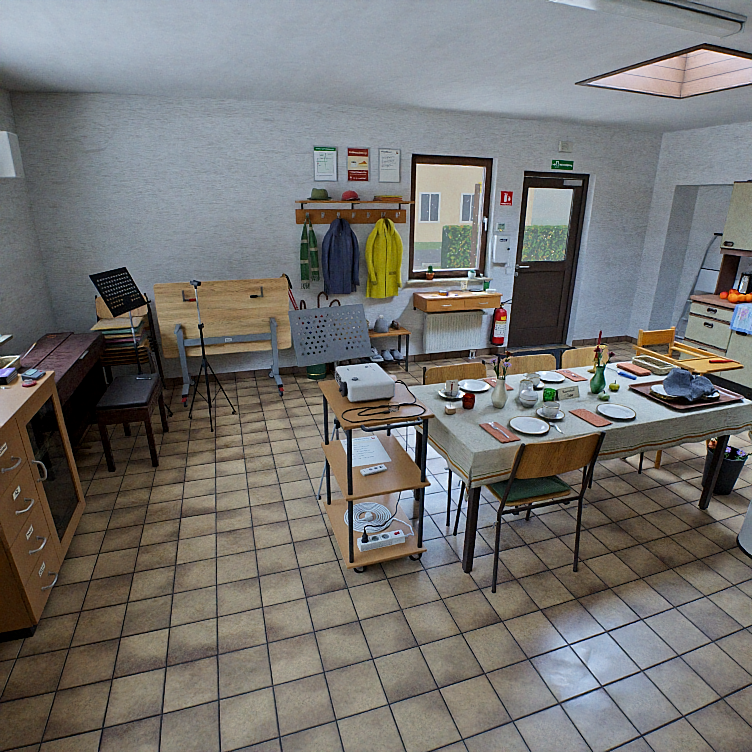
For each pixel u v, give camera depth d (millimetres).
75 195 3955
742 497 2948
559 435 2168
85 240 4093
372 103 4308
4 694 1696
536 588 2252
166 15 2229
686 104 3987
